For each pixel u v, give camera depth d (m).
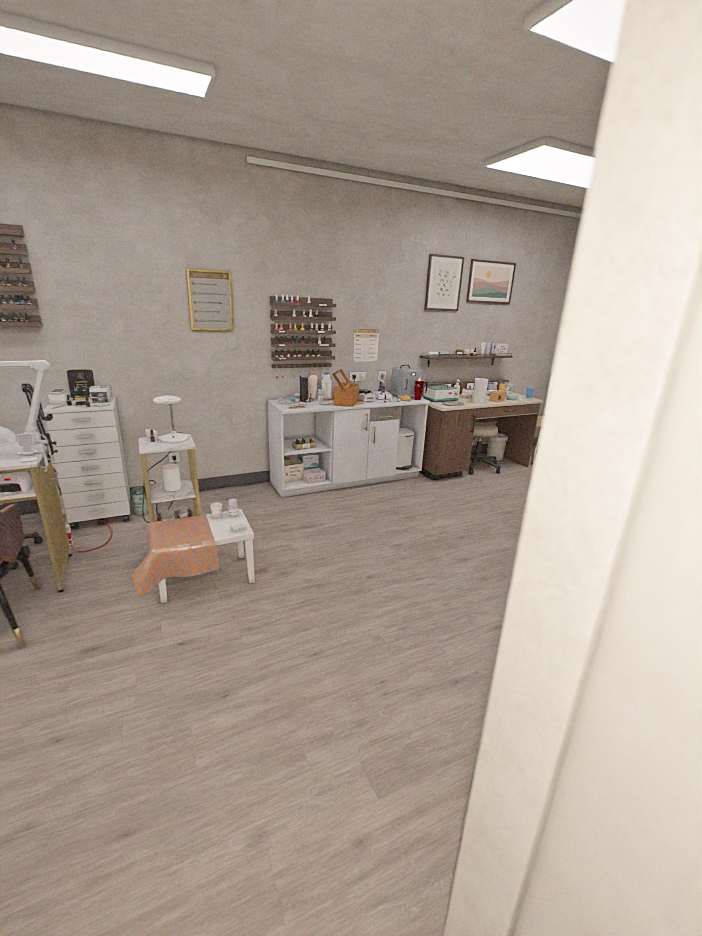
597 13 1.592
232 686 1.980
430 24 1.761
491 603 2.605
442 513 3.719
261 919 1.238
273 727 1.797
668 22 0.364
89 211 2.999
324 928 1.225
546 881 0.641
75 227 2.996
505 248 4.498
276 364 3.886
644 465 0.433
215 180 3.246
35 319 3.060
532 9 1.650
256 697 1.929
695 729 0.428
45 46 1.942
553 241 4.724
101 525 3.316
